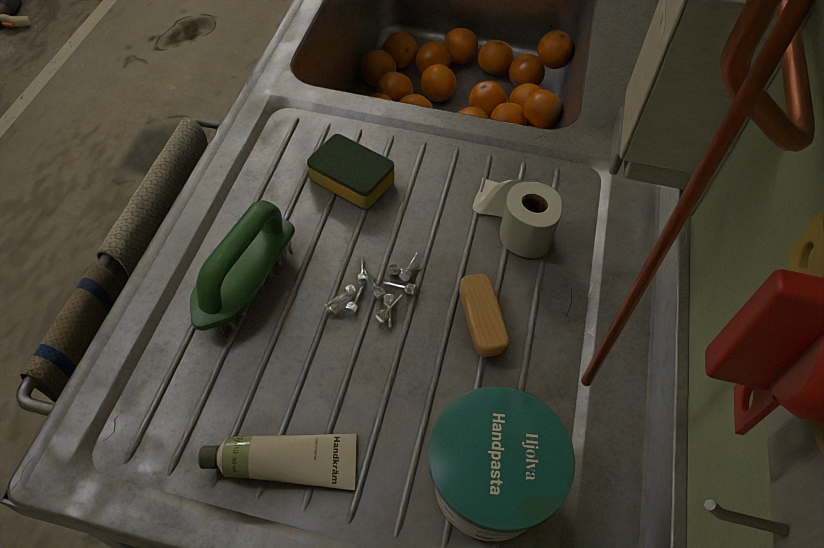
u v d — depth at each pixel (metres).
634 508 0.622
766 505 0.420
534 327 0.735
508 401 0.591
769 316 0.179
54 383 0.726
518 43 1.396
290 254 0.784
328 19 1.094
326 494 0.628
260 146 0.882
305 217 0.816
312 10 1.042
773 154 0.535
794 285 0.171
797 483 0.226
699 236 0.684
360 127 0.907
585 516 0.617
